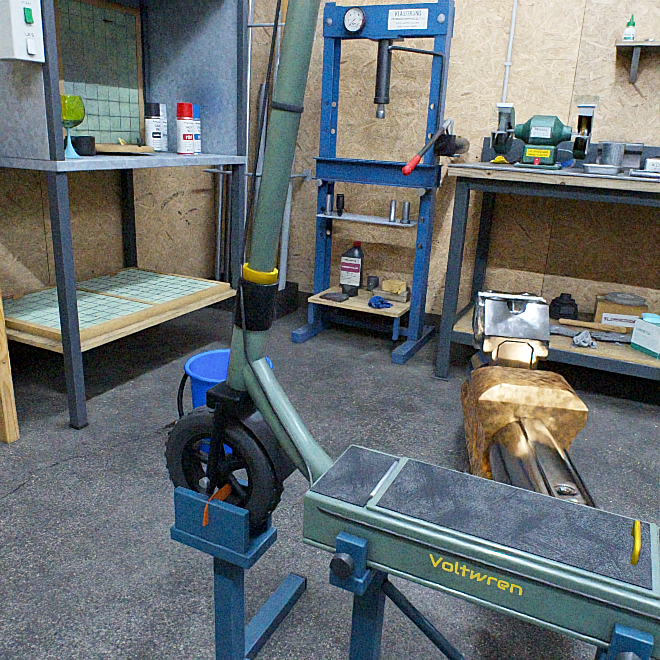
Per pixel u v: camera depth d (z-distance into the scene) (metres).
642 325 2.257
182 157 2.210
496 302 1.638
